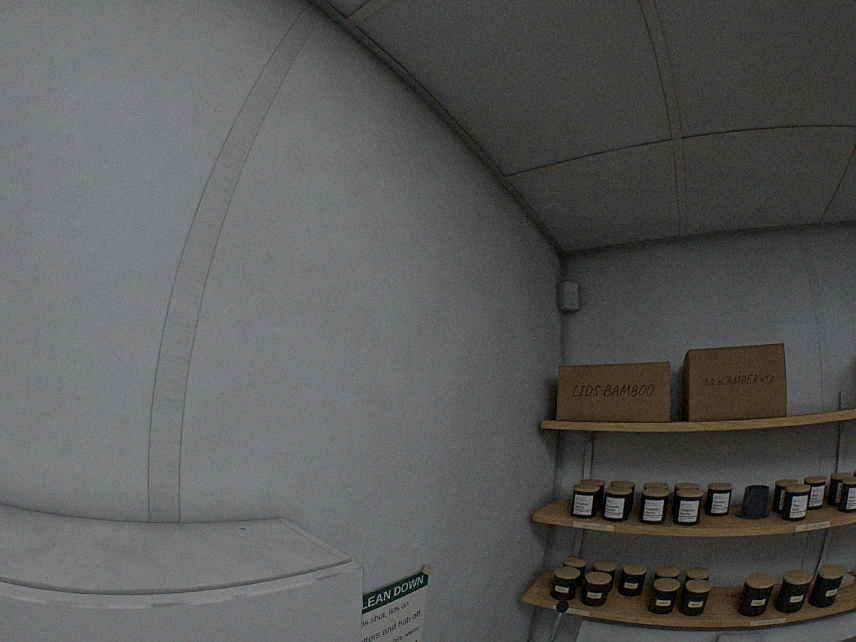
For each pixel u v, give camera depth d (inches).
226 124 13.30
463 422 27.80
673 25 14.63
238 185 14.08
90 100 7.65
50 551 4.39
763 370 26.29
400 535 20.93
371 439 19.88
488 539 30.21
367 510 18.99
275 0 14.43
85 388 8.45
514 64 21.99
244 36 13.30
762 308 33.75
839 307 25.76
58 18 4.57
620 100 23.23
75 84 6.81
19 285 6.32
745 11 10.52
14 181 5.59
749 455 31.03
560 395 40.05
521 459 36.76
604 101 23.81
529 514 38.47
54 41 5.02
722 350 29.62
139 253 10.48
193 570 7.52
